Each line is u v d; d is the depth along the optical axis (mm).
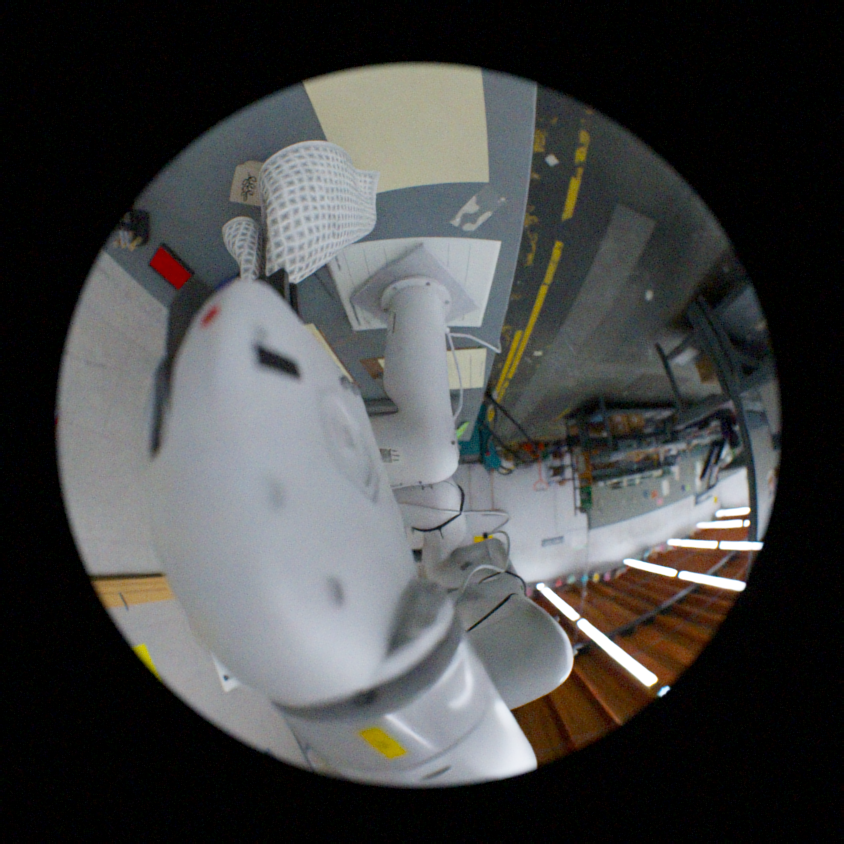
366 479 75
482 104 69
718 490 4400
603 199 526
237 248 97
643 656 1125
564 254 962
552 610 4078
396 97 65
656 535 4954
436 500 325
